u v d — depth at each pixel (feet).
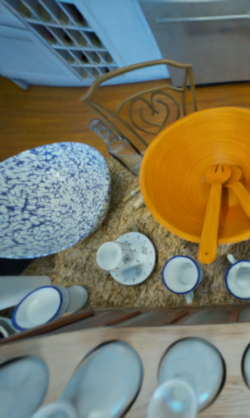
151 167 1.449
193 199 1.700
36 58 5.270
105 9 4.377
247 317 1.210
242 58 5.112
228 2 3.913
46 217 1.606
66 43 5.018
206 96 6.001
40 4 4.730
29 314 1.304
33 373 0.892
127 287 1.569
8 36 4.918
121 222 1.733
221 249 1.675
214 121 1.635
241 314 1.348
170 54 4.775
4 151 5.395
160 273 1.610
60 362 0.874
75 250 1.651
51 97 6.028
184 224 1.398
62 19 4.681
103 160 1.473
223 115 1.604
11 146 5.450
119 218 1.743
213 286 1.588
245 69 5.471
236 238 1.303
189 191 1.712
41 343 0.897
